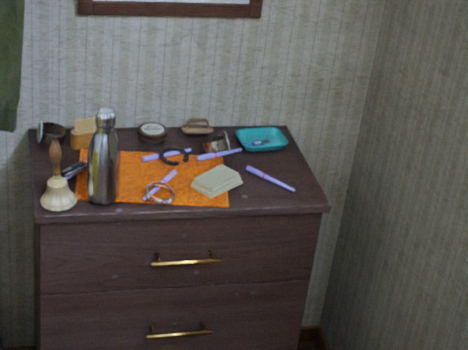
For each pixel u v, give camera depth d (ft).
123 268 6.976
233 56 7.660
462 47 6.433
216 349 7.653
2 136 7.567
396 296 7.643
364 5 7.685
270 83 7.881
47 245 6.703
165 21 7.352
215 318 7.464
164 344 7.489
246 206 6.914
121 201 6.774
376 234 8.025
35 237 7.718
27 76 7.334
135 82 7.581
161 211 6.732
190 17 7.383
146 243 6.899
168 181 7.073
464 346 6.517
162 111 7.786
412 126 7.258
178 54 7.534
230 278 7.273
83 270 6.899
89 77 7.462
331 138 8.336
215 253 7.102
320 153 8.397
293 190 7.145
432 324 7.003
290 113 8.091
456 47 6.518
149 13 7.207
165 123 7.855
